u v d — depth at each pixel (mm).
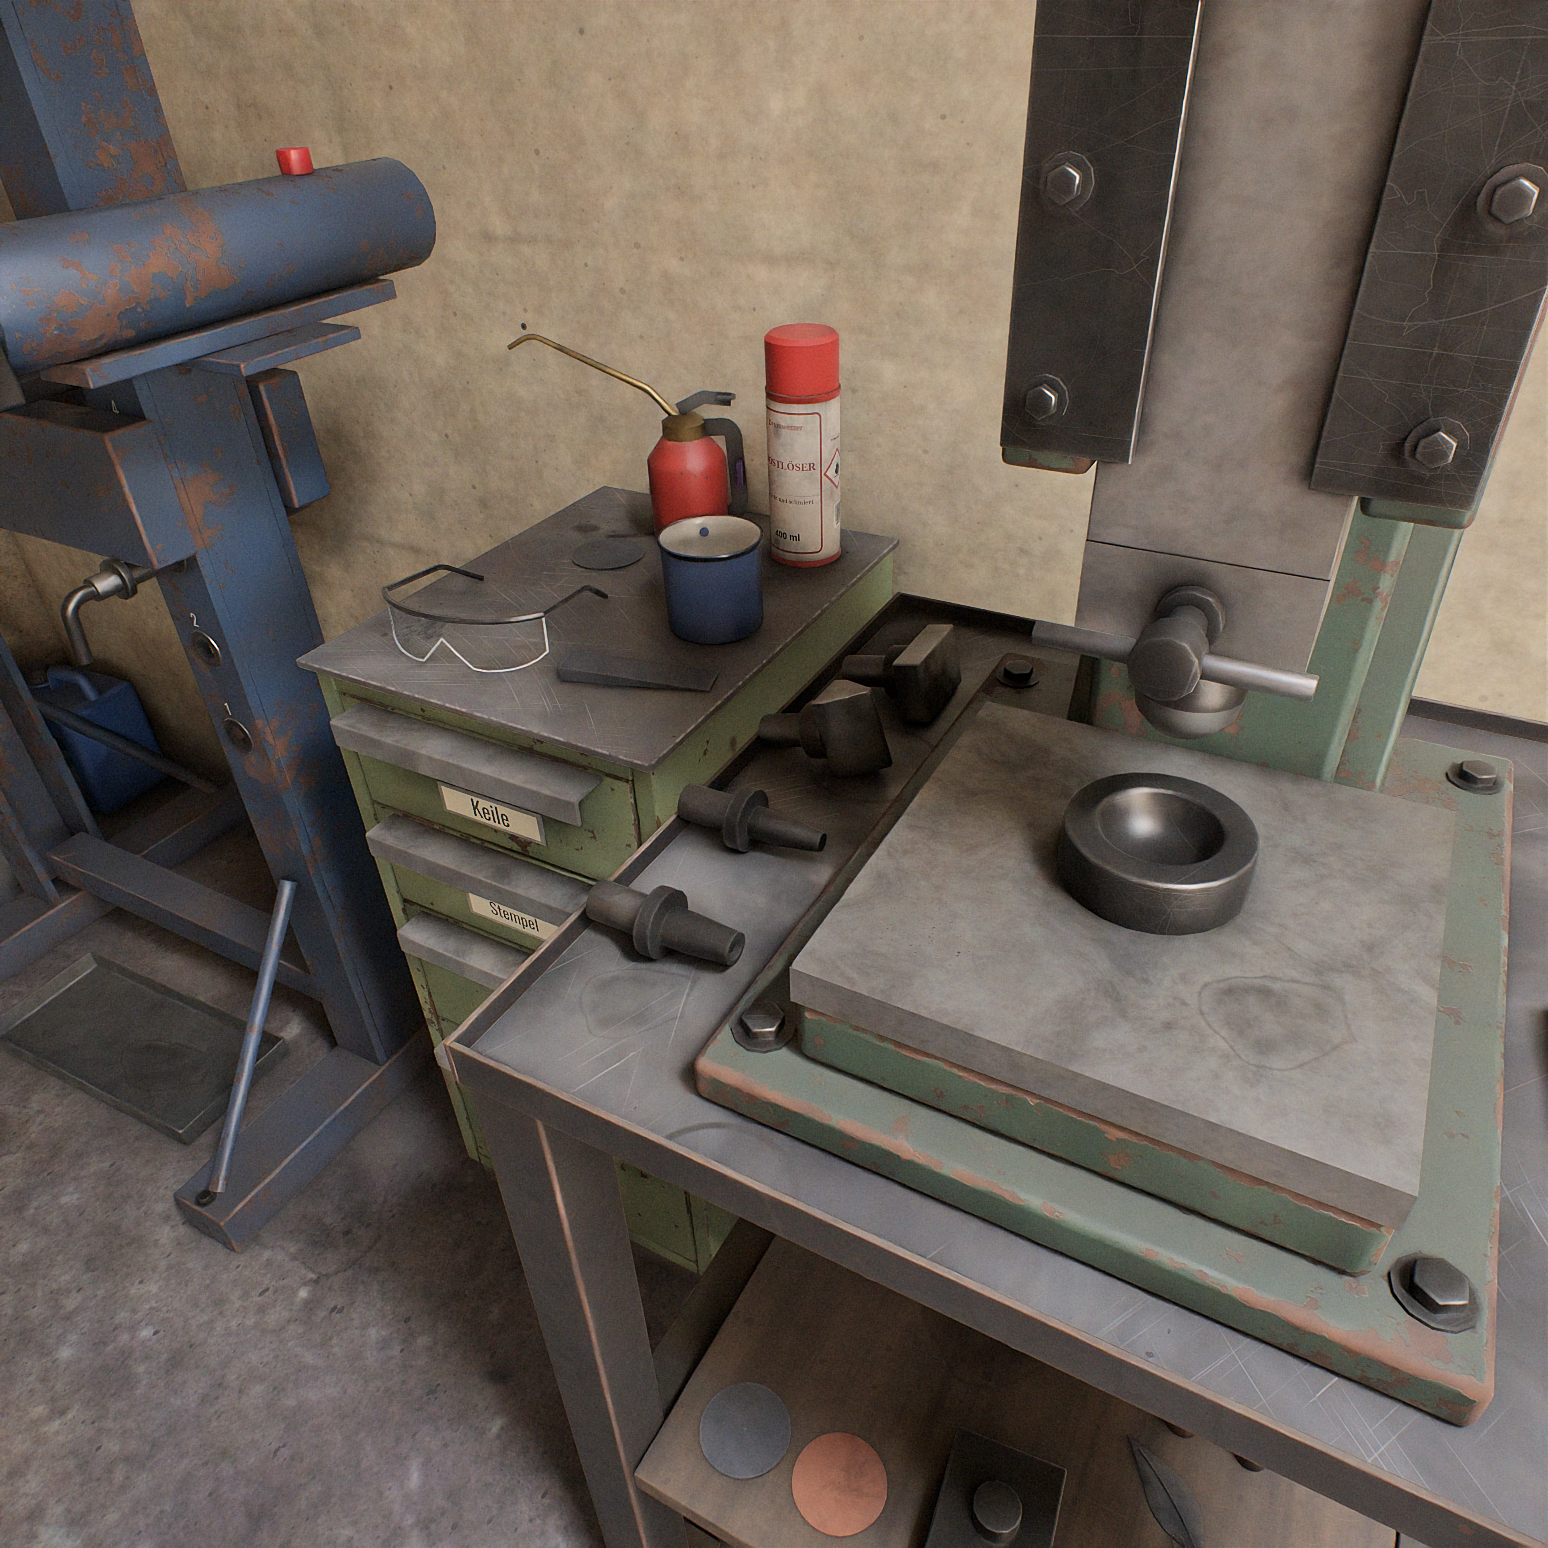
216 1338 1194
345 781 1238
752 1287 944
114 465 912
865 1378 879
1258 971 500
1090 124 354
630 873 700
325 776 1211
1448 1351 422
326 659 914
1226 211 356
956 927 529
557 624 951
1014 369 406
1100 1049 466
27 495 1002
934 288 954
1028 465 431
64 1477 1085
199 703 1942
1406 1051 460
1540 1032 581
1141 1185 475
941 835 587
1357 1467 403
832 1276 950
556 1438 1100
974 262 927
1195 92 344
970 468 1024
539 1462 1082
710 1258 1148
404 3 1052
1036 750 648
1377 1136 427
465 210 1141
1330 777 616
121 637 1952
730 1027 565
